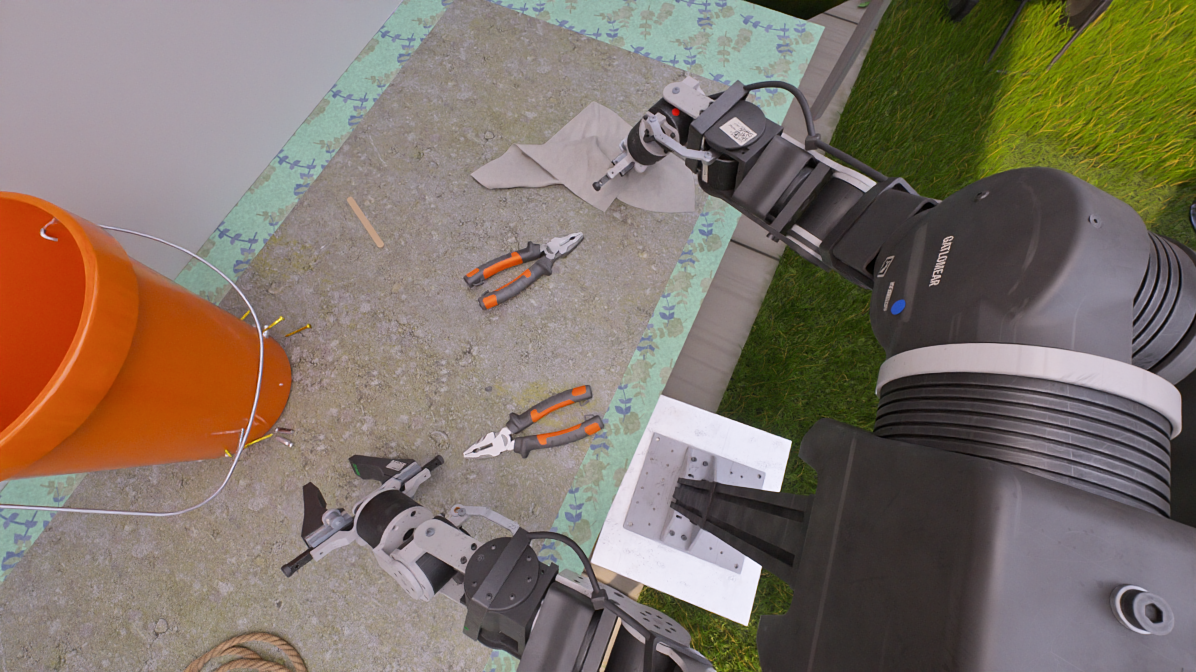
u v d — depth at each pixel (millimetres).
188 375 430
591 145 665
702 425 891
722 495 538
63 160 492
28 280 445
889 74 1739
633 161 579
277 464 570
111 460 412
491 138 713
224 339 482
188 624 518
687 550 806
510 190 684
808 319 1450
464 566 366
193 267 654
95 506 558
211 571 534
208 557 539
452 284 639
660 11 788
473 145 709
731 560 810
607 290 633
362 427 582
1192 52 1716
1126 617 118
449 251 655
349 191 688
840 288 1434
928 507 154
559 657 333
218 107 608
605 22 782
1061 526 127
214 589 529
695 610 1139
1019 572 124
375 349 613
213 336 466
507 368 602
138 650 511
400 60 764
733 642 1189
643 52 761
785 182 407
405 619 517
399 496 445
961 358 181
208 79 584
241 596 526
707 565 817
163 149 571
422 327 621
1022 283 175
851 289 1479
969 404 174
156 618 521
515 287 610
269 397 551
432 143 712
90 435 367
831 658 177
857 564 181
